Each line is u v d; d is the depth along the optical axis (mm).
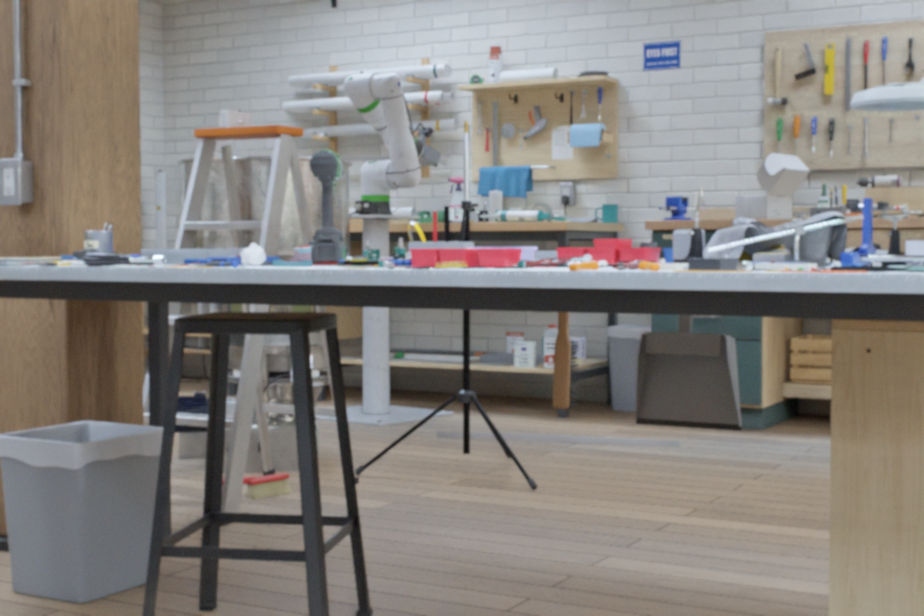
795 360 5843
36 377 3362
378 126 6086
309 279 2170
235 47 7731
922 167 5898
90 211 3366
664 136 6477
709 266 1899
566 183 6686
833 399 2191
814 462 4804
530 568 3227
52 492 2913
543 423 5873
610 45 6595
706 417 2755
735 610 2852
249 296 2326
